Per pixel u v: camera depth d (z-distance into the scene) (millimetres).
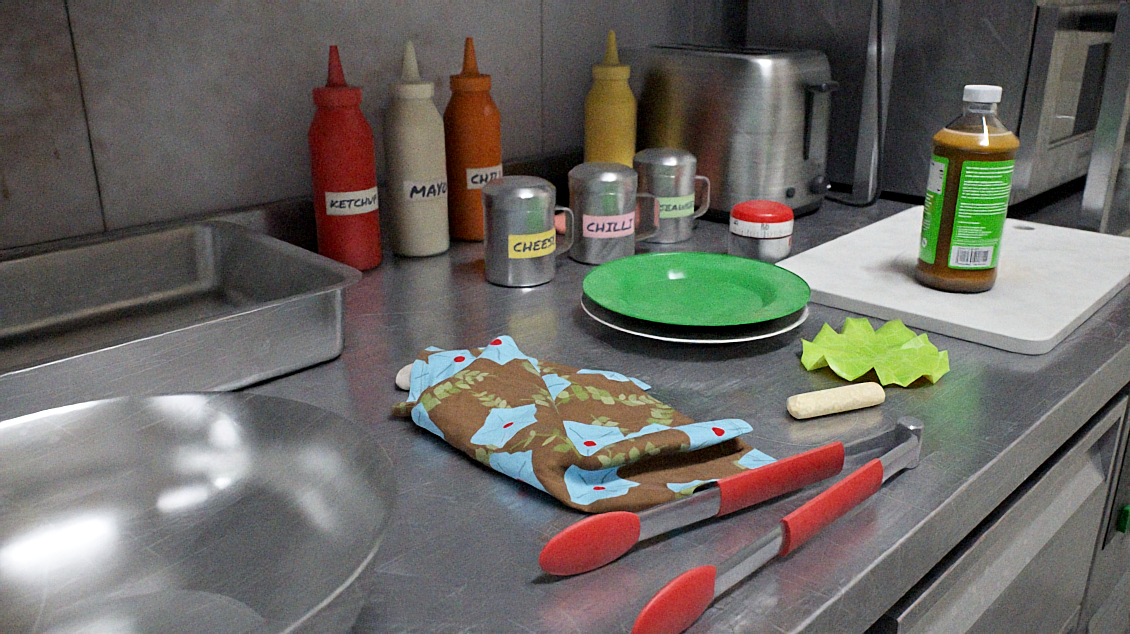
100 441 458
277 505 458
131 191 859
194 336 617
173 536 456
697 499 486
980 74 1145
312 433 452
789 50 1126
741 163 1065
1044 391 660
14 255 752
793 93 1051
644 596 443
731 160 1071
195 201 904
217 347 632
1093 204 1064
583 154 1228
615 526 458
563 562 448
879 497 526
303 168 978
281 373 679
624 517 461
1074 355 722
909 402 643
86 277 787
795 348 736
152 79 848
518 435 543
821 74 1086
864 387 631
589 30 1223
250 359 654
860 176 1189
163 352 605
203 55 876
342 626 341
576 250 951
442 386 598
